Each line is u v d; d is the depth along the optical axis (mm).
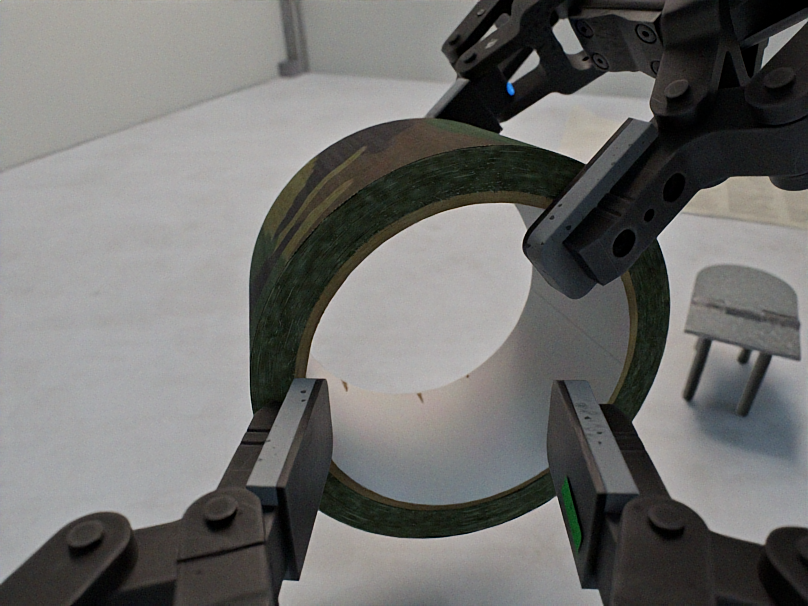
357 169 129
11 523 242
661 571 71
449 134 135
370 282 405
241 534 79
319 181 140
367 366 326
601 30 153
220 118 813
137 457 273
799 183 110
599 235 113
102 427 291
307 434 106
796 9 127
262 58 996
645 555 74
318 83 988
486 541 228
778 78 98
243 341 351
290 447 99
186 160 657
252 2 942
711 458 259
